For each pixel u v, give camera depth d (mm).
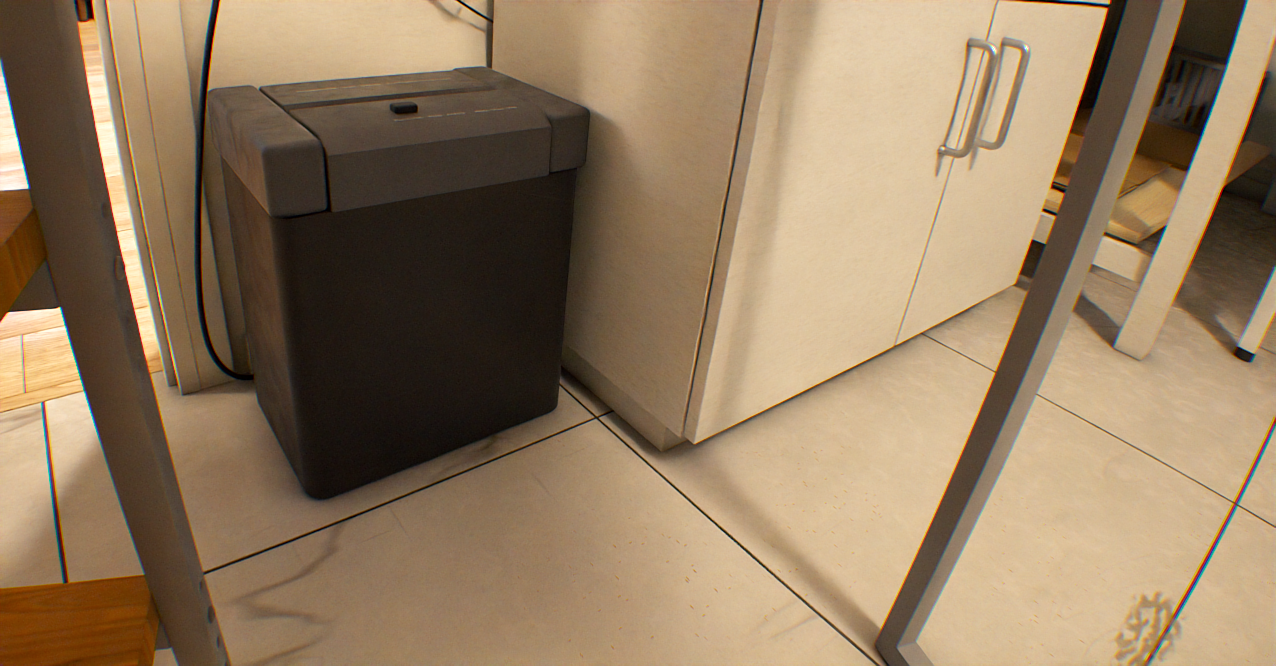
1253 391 1066
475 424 852
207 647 385
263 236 655
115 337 290
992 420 508
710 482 834
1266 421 990
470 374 814
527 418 902
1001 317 1242
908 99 759
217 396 910
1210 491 847
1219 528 786
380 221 666
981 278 1107
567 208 795
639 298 813
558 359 891
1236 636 641
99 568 659
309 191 611
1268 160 1942
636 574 711
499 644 631
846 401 993
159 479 327
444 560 710
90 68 2462
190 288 857
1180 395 1047
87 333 285
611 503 795
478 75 854
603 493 807
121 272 286
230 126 661
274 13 795
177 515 347
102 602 352
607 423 917
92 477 764
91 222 266
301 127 629
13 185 1479
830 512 801
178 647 379
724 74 643
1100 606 687
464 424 841
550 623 654
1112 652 636
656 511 788
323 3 822
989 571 730
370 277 685
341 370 710
